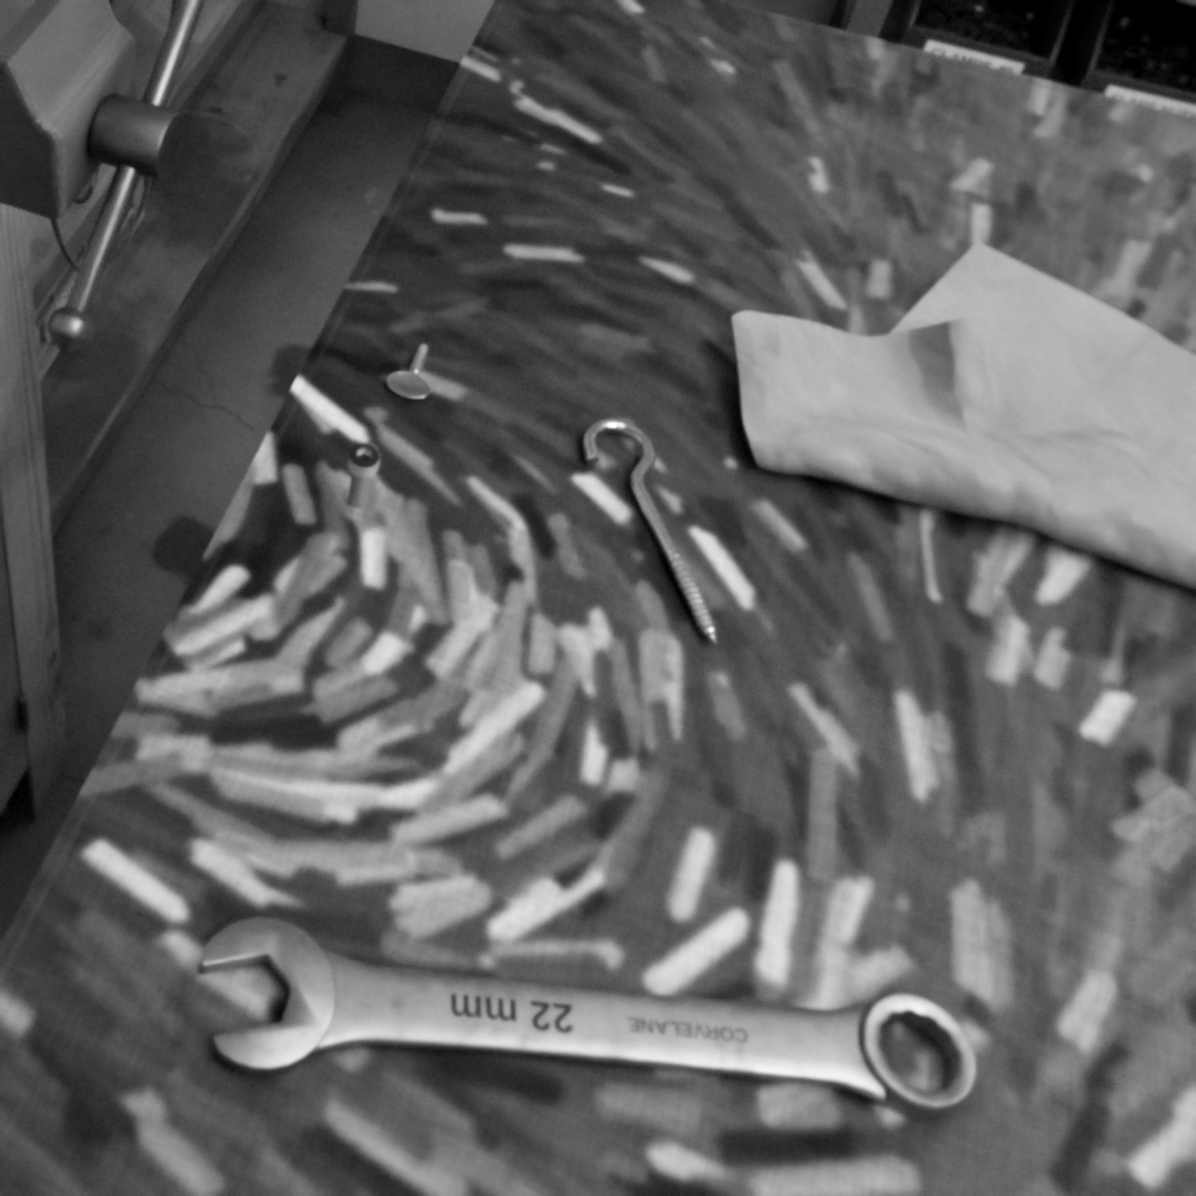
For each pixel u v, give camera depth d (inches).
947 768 24.04
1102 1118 20.69
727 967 21.81
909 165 33.95
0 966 21.44
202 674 24.65
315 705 24.35
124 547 67.97
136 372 67.72
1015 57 62.88
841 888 22.66
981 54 63.35
